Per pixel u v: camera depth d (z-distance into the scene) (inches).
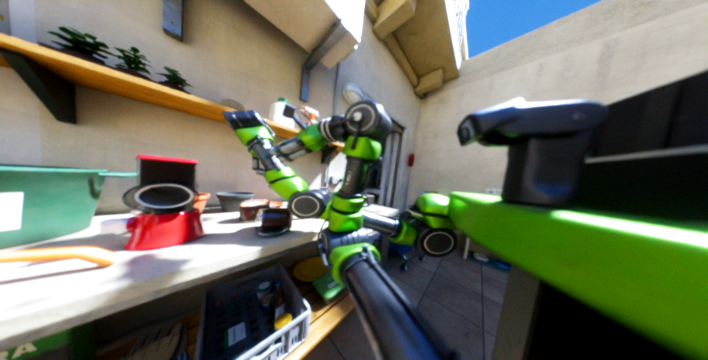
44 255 7.32
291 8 22.06
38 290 6.81
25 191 9.74
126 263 9.07
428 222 13.82
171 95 16.00
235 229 15.56
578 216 4.45
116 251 10.23
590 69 47.56
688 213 4.95
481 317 33.36
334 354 24.42
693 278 2.65
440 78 69.00
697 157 4.93
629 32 43.21
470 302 37.50
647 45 41.33
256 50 26.03
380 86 55.03
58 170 10.66
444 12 46.28
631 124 6.53
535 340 8.91
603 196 6.93
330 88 38.65
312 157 37.47
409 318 5.25
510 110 6.14
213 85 22.69
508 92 60.82
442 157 77.72
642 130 6.15
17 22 13.12
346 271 8.21
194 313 24.69
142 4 17.42
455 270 51.35
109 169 17.31
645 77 41.39
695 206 4.85
